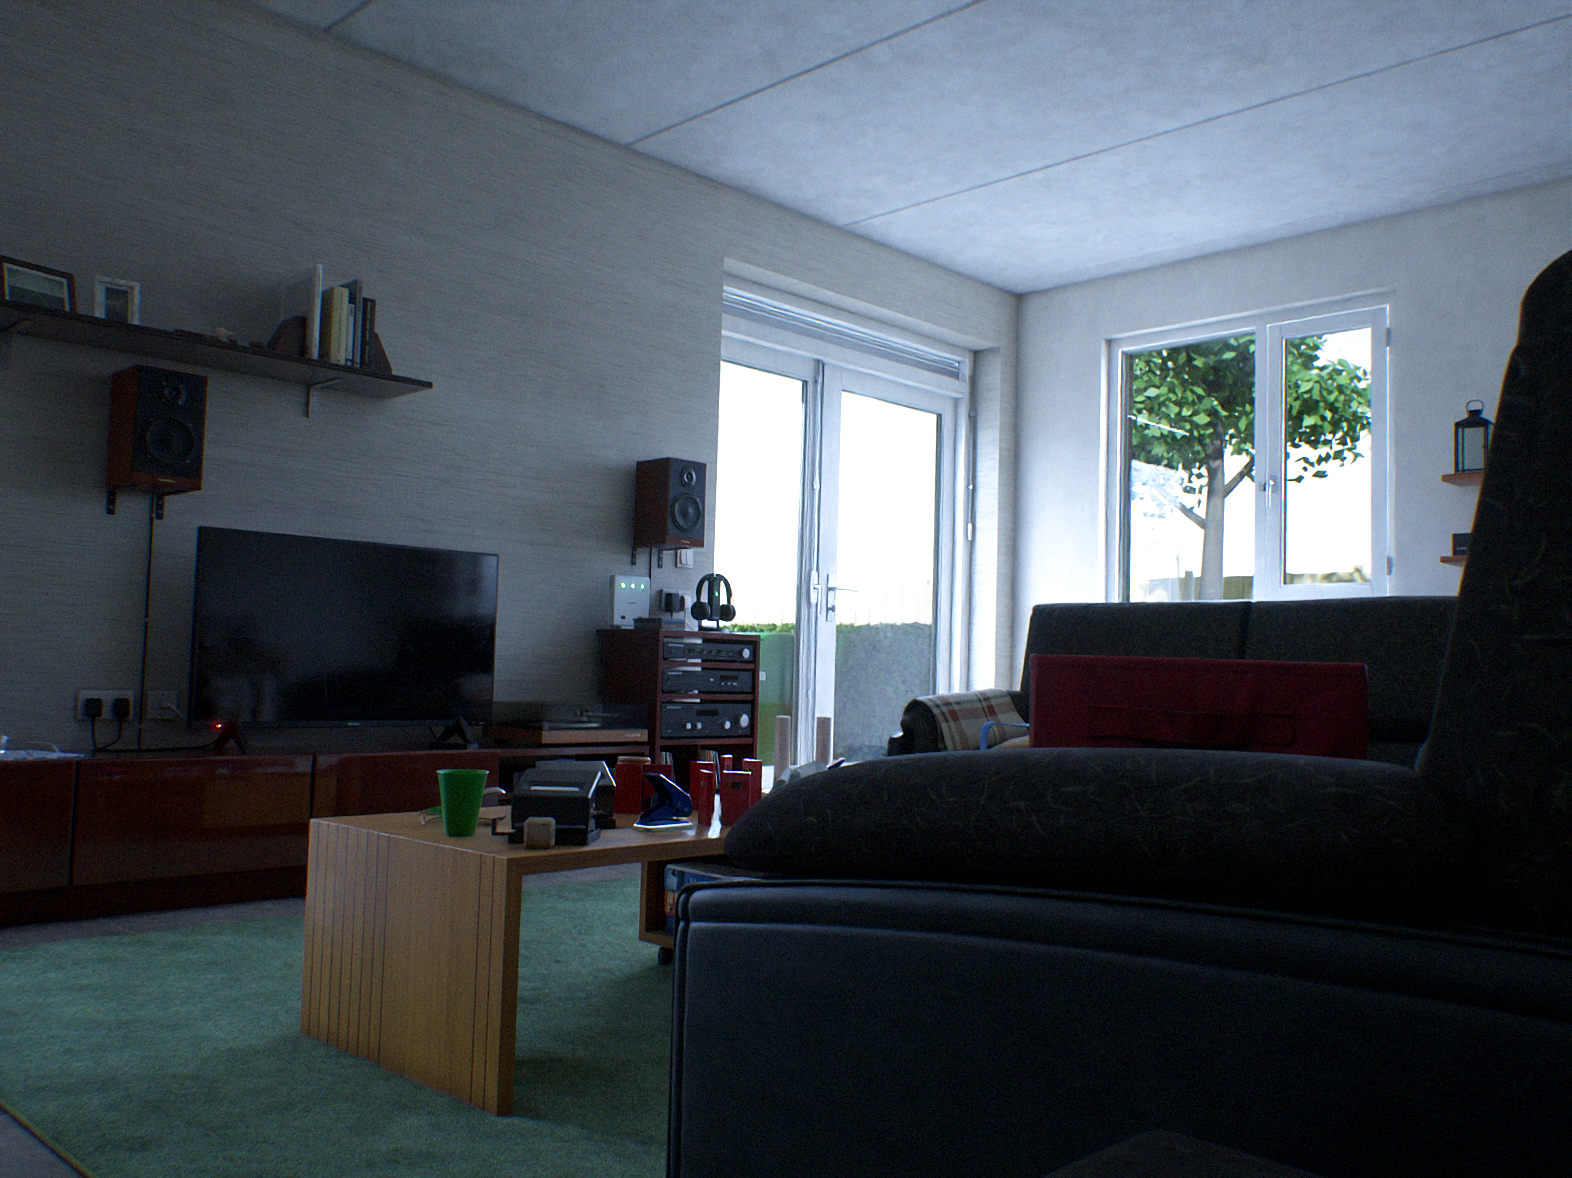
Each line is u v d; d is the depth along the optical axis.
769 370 5.912
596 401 4.939
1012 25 4.044
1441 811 0.730
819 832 1.008
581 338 4.897
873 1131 0.938
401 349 4.376
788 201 5.613
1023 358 6.849
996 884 0.904
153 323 3.819
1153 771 0.837
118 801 3.306
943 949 0.908
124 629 3.744
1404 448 5.482
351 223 4.260
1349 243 5.696
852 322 6.215
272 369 3.925
